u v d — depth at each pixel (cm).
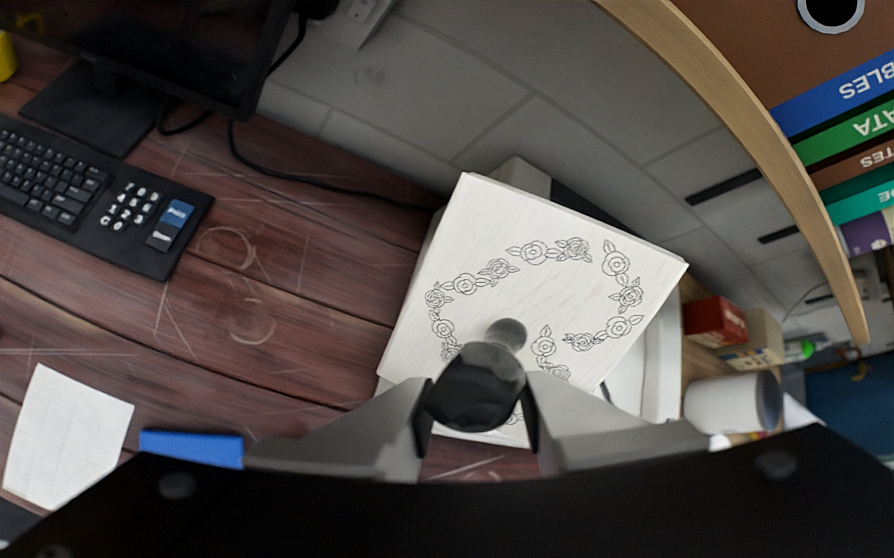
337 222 52.4
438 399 9.7
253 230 45.5
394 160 60.8
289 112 53.3
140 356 33.3
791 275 66.1
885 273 55.0
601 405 8.8
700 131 42.5
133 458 5.2
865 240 26.6
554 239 12.9
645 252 12.0
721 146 43.6
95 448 26.4
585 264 12.8
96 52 27.9
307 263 48.1
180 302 37.8
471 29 36.8
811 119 17.5
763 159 13.7
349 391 44.9
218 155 45.8
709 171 48.3
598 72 38.8
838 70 9.2
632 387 47.1
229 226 43.9
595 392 43.0
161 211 38.3
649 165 50.7
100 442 27.1
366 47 40.9
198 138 44.8
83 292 31.5
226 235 43.4
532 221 13.0
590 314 13.2
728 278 73.1
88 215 32.9
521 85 43.1
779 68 10.5
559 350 14.0
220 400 36.5
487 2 33.1
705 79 11.2
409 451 8.8
